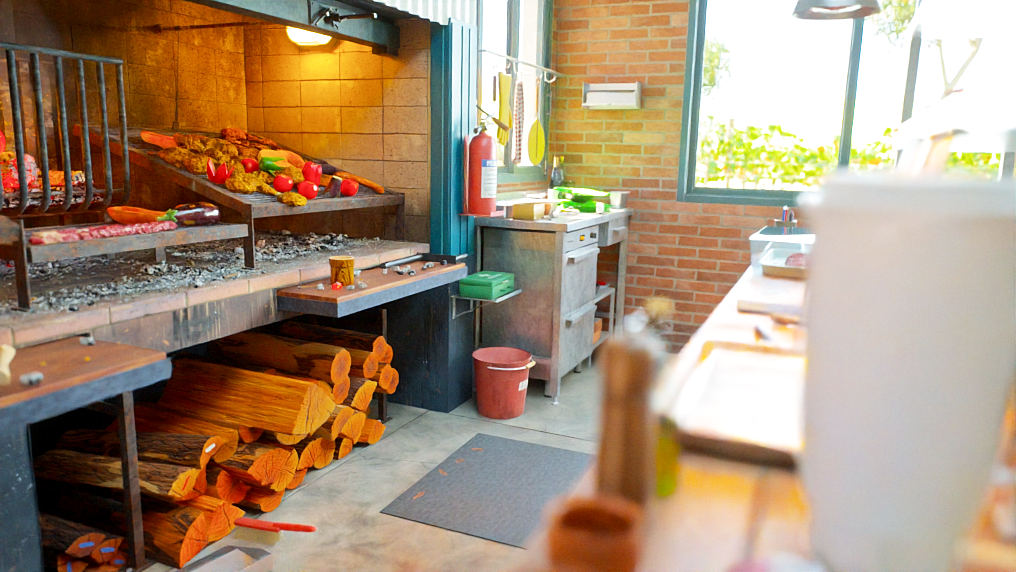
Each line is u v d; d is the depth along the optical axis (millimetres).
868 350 474
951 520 482
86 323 1764
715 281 4307
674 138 4272
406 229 3300
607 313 4537
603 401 584
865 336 474
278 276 2373
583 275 3752
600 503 551
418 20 3109
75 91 2764
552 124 4523
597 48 4377
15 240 1723
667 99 4254
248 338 2706
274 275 2355
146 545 2112
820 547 539
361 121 3308
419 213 3258
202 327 2101
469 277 3284
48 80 2629
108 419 2909
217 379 2498
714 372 989
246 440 2373
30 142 2591
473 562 2144
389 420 3259
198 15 3252
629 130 4377
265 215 2479
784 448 725
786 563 446
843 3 1519
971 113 945
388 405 3450
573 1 4391
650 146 4338
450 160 3154
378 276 2708
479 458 2865
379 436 3023
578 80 4457
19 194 2206
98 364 1543
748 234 4189
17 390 1369
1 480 1644
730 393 957
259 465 2306
